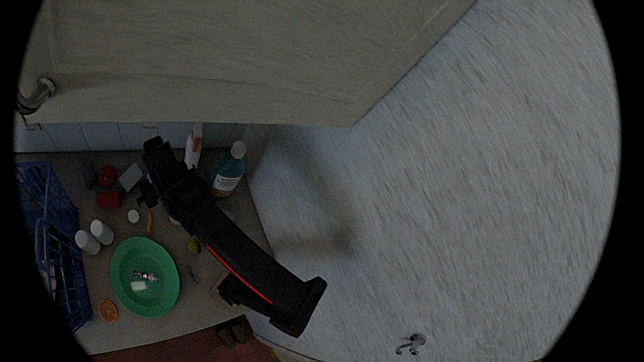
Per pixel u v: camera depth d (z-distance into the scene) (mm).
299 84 220
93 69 72
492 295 187
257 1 118
